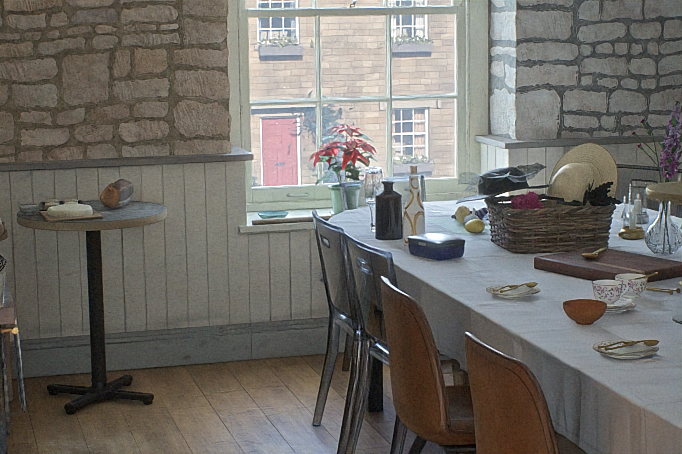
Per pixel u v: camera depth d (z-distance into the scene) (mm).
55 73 6336
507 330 3978
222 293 6631
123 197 6005
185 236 6550
